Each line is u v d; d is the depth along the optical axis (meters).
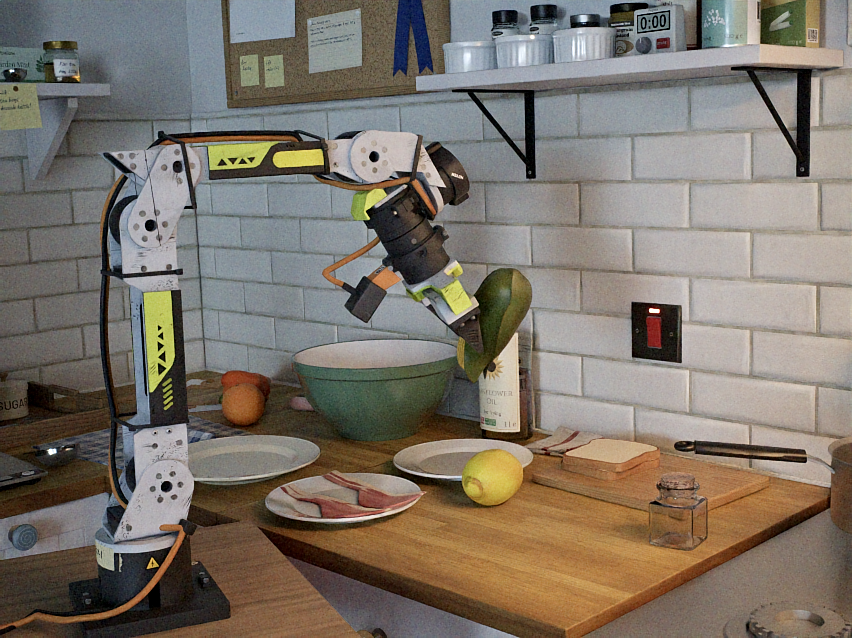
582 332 1.859
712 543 1.388
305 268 2.329
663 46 1.490
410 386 1.861
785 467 1.637
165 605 1.176
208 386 2.413
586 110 1.798
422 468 1.721
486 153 1.953
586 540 1.414
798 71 1.512
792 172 1.573
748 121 1.609
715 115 1.643
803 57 1.434
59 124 2.158
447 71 1.747
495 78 1.647
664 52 1.494
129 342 2.475
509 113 1.907
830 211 1.542
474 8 1.944
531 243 1.915
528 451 1.757
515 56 1.650
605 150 1.783
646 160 1.733
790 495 1.561
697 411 1.727
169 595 1.177
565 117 1.828
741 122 1.616
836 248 1.543
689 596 1.256
